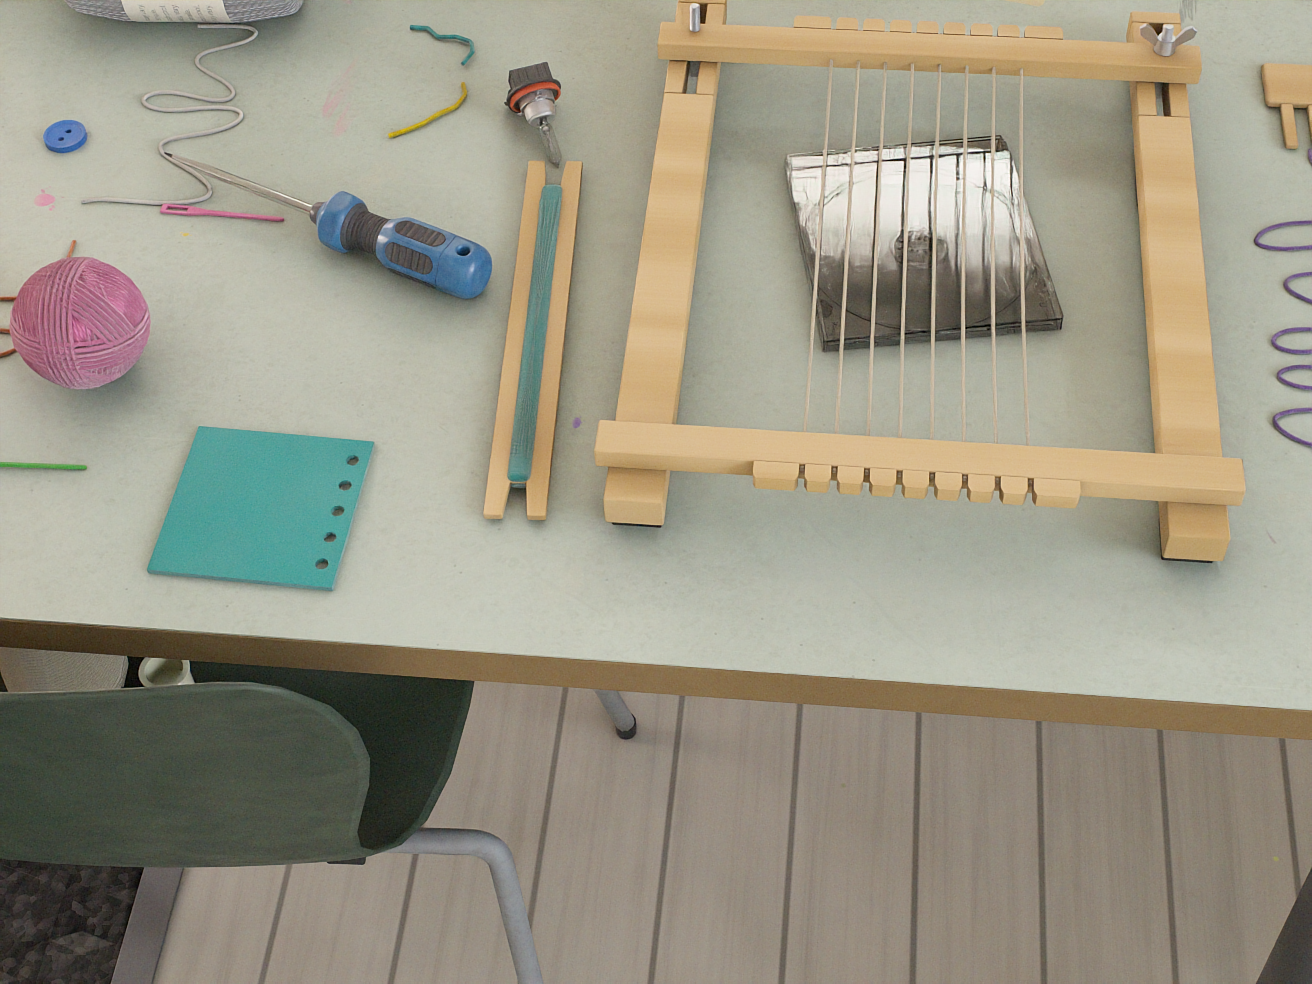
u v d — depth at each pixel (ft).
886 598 3.074
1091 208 3.596
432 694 3.980
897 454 3.073
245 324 3.465
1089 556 3.115
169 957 5.155
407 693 3.988
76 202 3.666
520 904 4.022
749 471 3.093
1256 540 3.127
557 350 3.379
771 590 3.089
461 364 3.396
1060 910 5.180
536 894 5.243
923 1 3.971
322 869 5.302
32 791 3.151
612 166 3.693
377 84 3.852
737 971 5.096
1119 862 5.262
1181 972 5.067
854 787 5.420
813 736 5.522
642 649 3.026
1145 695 2.955
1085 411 3.299
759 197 3.633
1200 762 5.443
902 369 3.236
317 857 3.529
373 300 3.494
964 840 5.312
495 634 3.049
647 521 3.114
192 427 3.322
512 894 3.995
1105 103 3.771
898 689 2.997
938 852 5.292
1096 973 5.070
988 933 5.145
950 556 3.121
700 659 3.012
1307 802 5.360
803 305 3.463
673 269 3.386
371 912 5.221
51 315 3.226
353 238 3.507
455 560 3.138
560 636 3.044
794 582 3.097
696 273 3.517
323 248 3.577
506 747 5.523
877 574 3.103
